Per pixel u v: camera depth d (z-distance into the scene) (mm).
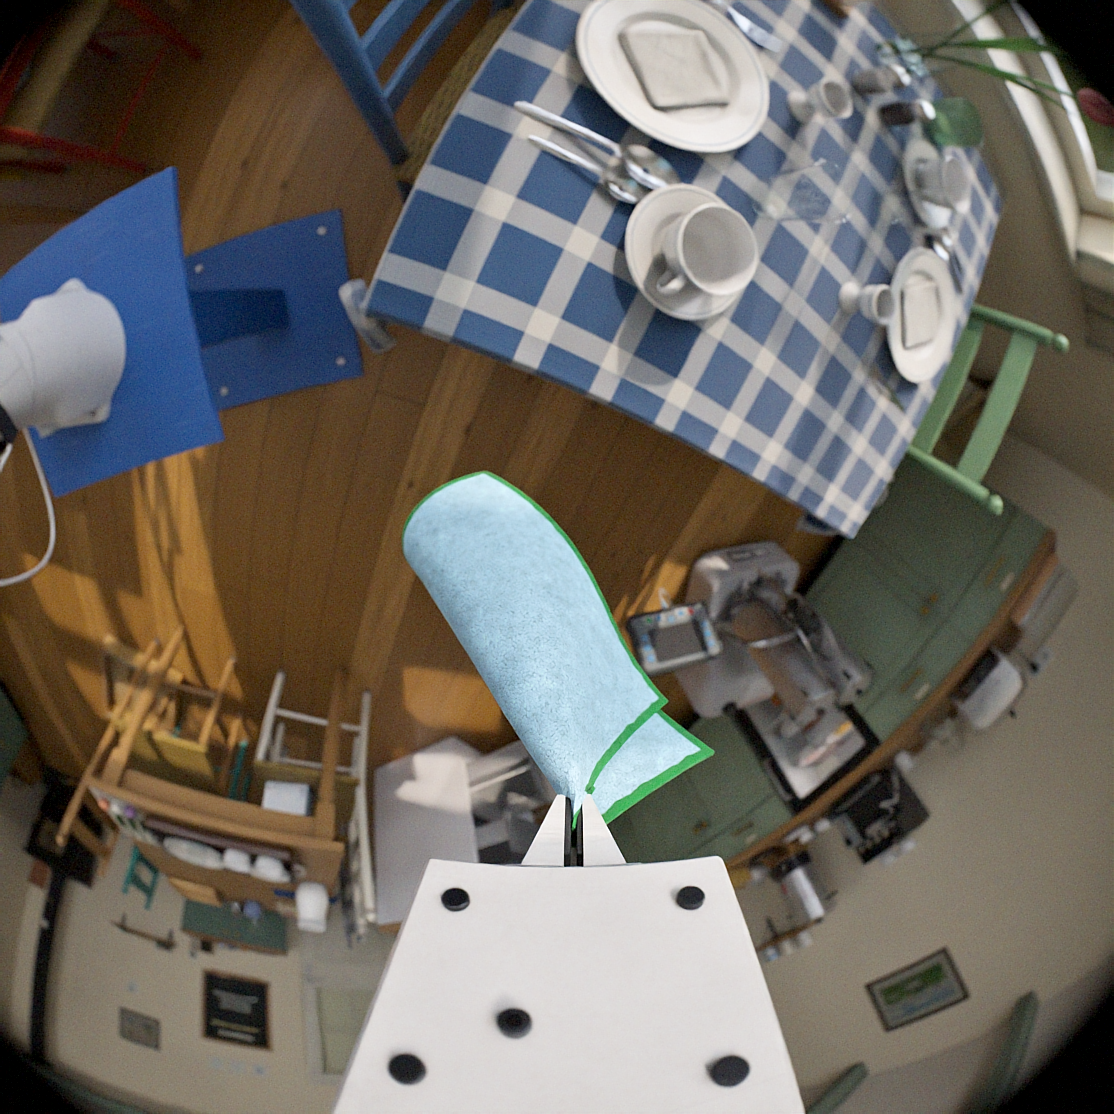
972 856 909
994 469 1307
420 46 249
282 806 1112
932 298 395
